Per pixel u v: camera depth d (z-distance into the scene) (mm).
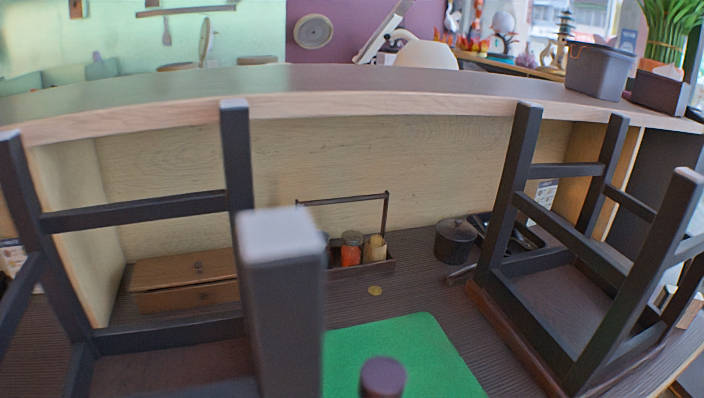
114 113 367
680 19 799
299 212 158
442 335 595
